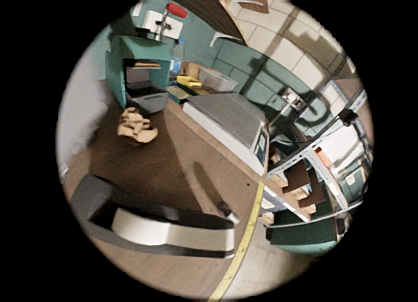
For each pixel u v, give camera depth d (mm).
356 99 105
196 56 506
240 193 167
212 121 220
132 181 102
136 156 127
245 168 218
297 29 247
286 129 641
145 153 138
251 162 209
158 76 184
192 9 193
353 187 362
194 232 62
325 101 390
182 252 55
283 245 493
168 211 77
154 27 179
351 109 127
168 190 120
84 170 65
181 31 292
